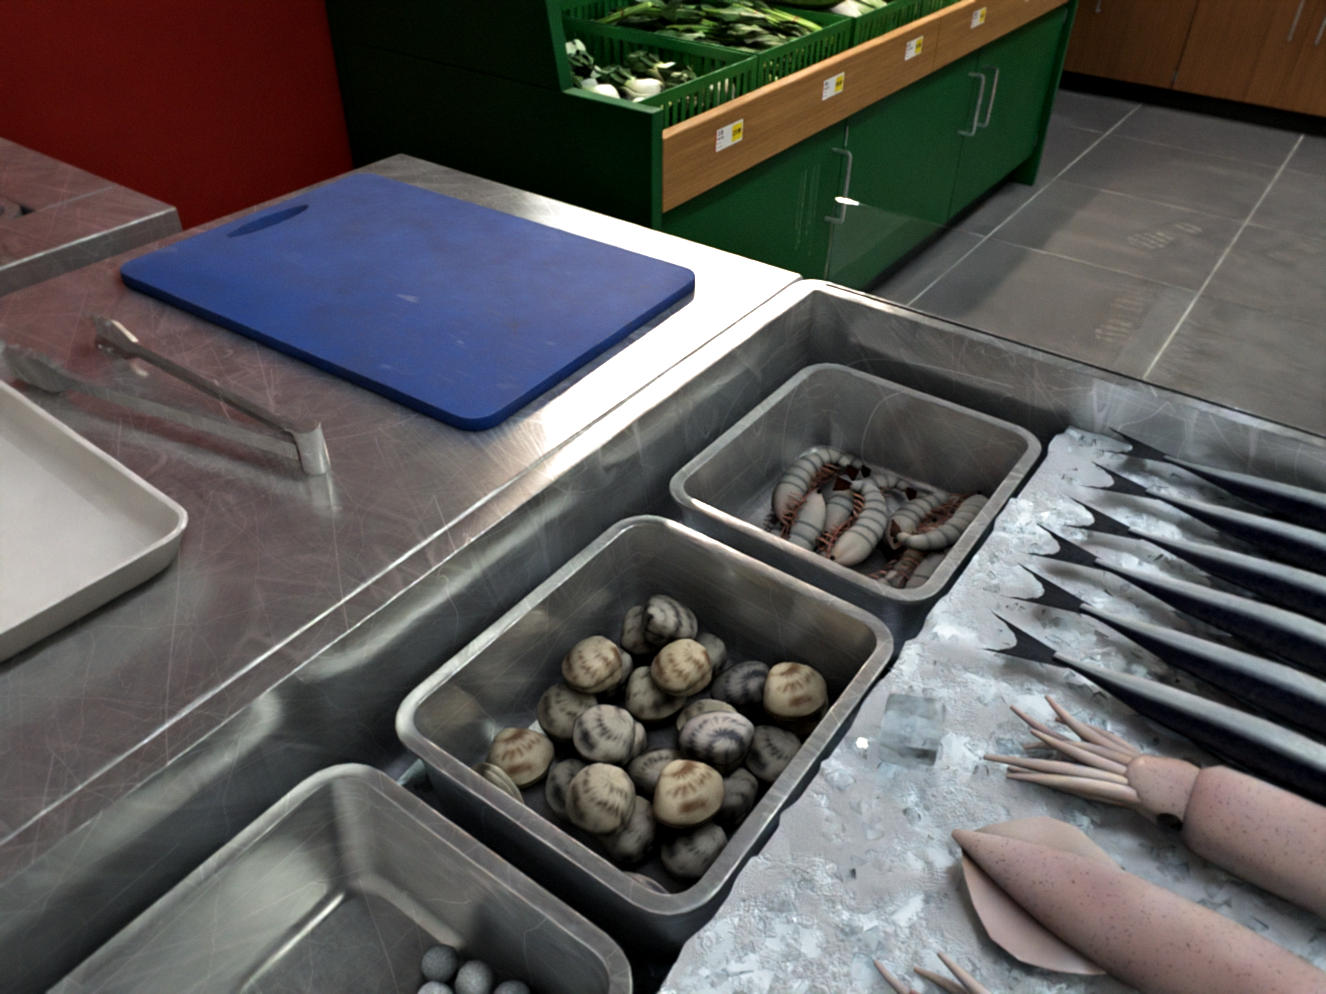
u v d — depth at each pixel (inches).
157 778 16.54
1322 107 148.50
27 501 21.78
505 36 63.34
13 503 21.72
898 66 85.40
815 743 19.30
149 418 24.69
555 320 28.09
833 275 92.53
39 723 17.20
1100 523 23.87
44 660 18.35
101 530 21.04
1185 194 131.97
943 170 106.08
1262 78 151.13
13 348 25.22
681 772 20.04
